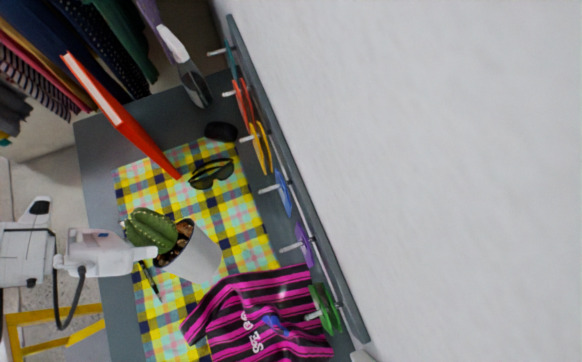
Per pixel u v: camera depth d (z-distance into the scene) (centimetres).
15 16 69.6
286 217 81.3
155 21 98.2
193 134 91.2
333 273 48.2
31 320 82.3
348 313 47.3
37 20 78.9
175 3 136.9
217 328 69.0
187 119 93.0
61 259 38.6
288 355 70.1
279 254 78.4
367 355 51.0
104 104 59.5
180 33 151.9
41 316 85.9
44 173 194.1
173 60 107.4
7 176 195.3
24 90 90.2
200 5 142.0
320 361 64.5
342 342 71.0
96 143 92.5
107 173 89.1
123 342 74.3
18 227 40.6
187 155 89.0
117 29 85.7
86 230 53.7
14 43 81.7
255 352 70.6
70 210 184.9
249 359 69.5
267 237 79.9
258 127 62.6
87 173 89.5
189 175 87.0
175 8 139.0
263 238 79.9
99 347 129.8
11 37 80.8
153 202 85.1
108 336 75.0
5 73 84.3
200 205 83.9
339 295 50.1
